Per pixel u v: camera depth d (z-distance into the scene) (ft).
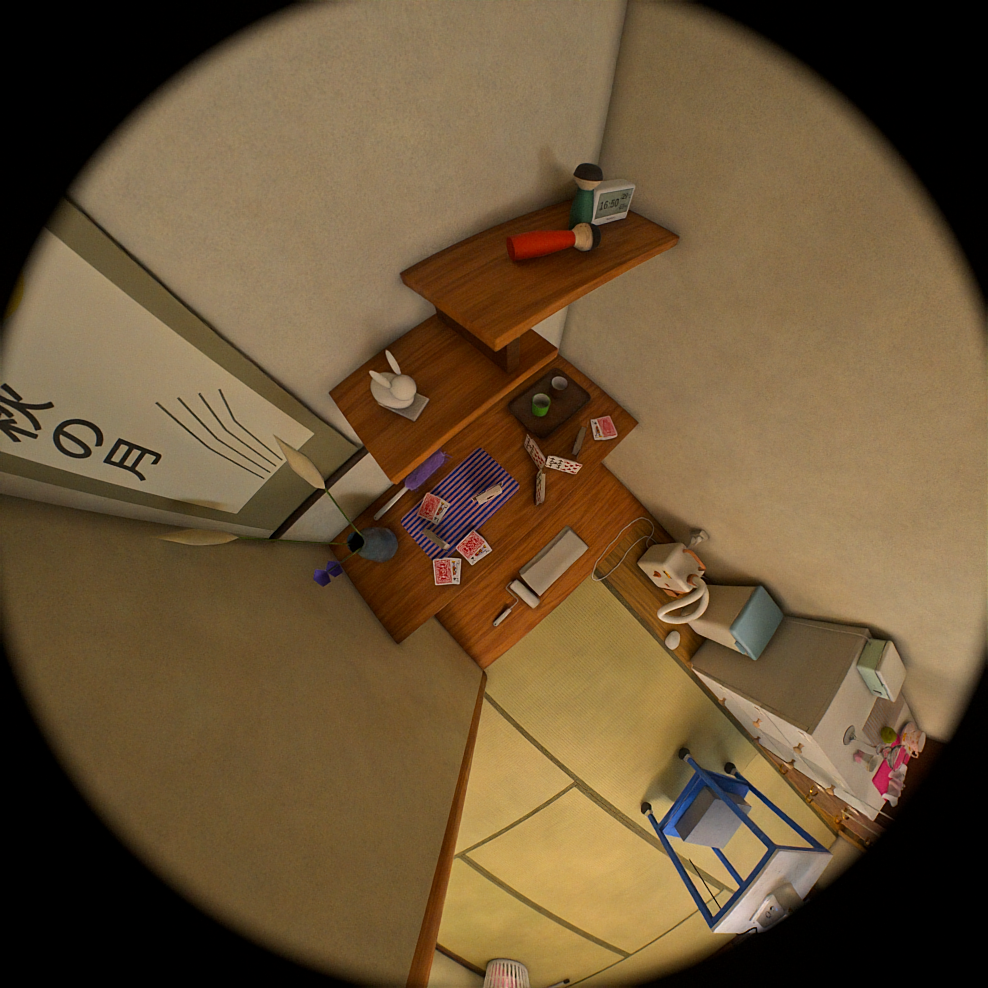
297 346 1.198
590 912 2.254
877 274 0.592
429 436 1.462
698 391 2.231
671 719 3.543
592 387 3.457
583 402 3.384
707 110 0.642
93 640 0.464
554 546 4.465
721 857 1.846
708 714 3.487
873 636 1.524
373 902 0.500
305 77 0.340
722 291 1.429
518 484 3.137
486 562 2.931
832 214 0.599
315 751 1.029
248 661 1.126
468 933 2.146
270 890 0.333
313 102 0.422
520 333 1.188
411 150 0.767
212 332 0.785
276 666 1.274
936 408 0.609
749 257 1.119
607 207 1.260
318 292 1.063
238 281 0.753
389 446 1.457
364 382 1.588
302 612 1.855
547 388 3.457
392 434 1.476
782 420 1.645
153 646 0.696
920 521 0.887
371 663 2.104
